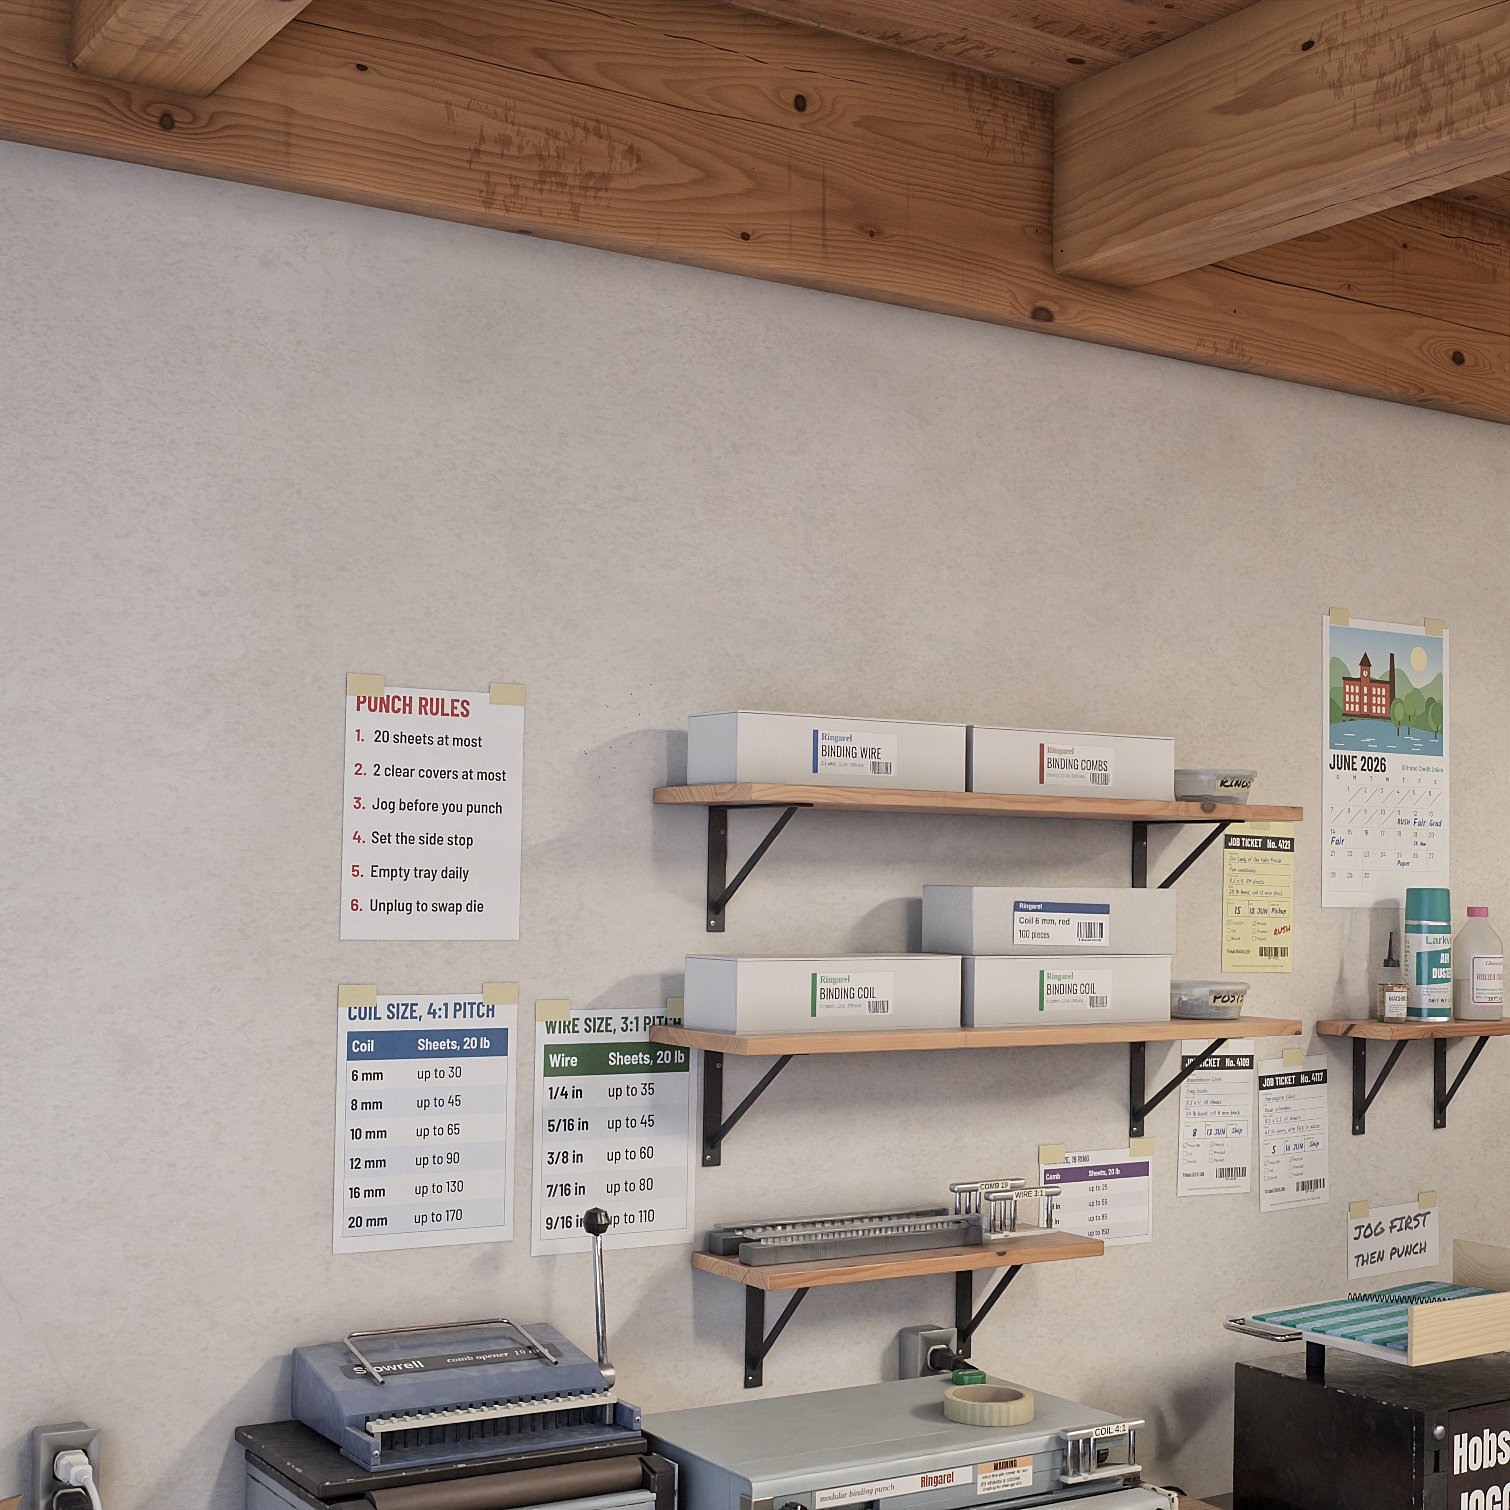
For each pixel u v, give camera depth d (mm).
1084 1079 2924
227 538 2317
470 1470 2156
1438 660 3336
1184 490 3065
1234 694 3101
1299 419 3195
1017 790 2678
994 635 2871
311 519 2369
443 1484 2116
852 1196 2715
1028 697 2897
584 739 2538
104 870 2233
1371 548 3267
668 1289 2569
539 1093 2488
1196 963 3042
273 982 2325
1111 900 2756
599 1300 2384
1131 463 3013
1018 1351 2847
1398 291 3238
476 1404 2252
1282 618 3159
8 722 2186
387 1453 2162
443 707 2443
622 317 2587
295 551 2357
